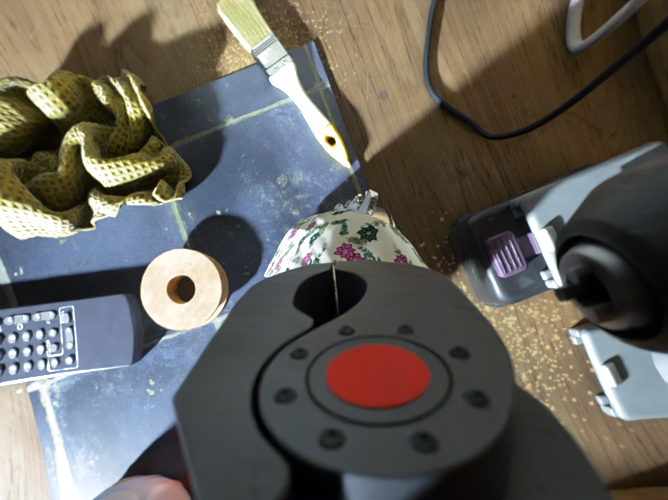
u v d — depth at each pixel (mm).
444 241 318
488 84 323
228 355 76
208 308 304
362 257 197
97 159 287
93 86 317
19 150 318
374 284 104
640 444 302
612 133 315
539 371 308
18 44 348
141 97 300
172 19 342
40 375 311
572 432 305
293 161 326
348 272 125
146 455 320
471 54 325
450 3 328
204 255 308
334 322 84
